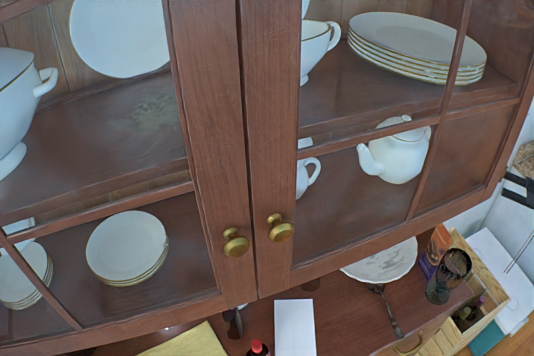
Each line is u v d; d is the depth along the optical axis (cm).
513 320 129.2
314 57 47.7
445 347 121.7
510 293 139.9
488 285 131.9
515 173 151.8
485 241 164.2
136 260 61.0
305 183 71.4
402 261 90.1
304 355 81.1
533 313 163.3
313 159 69.7
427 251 92.4
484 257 157.0
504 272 149.1
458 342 115.7
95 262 59.7
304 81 52.5
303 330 86.3
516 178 135.8
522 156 147.7
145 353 81.0
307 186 73.3
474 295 142.7
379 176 78.9
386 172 73.6
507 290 141.4
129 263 60.5
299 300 93.1
